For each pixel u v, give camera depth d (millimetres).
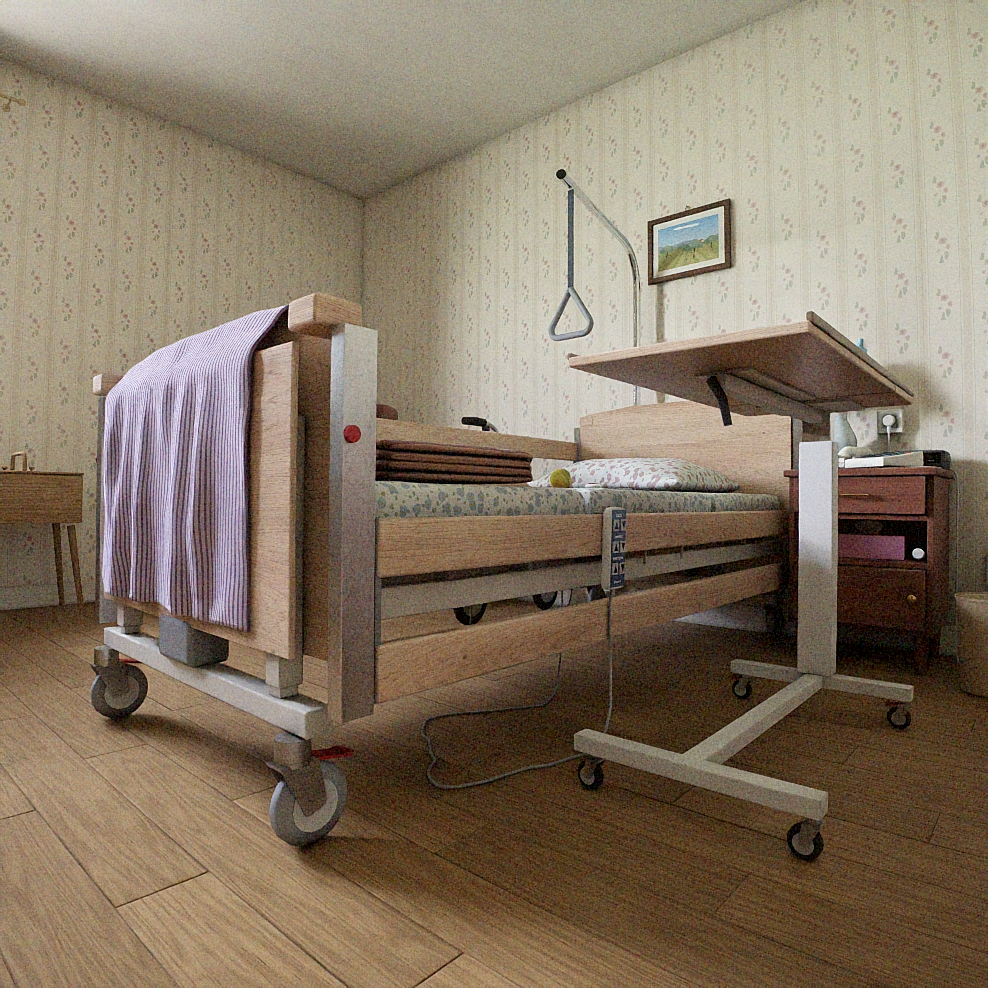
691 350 992
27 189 2877
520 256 3424
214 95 3136
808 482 1571
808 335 888
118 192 3177
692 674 1935
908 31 2232
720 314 2704
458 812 1063
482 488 1197
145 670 1896
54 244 2968
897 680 1849
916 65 2218
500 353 3505
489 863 909
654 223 2886
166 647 1208
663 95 2883
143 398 1296
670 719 1531
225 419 1062
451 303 3759
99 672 1434
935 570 1894
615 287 3040
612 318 3049
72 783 1124
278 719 969
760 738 1402
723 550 2001
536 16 2611
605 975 684
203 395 1105
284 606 943
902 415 2225
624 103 3017
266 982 663
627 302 2997
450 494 1126
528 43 2778
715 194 2721
